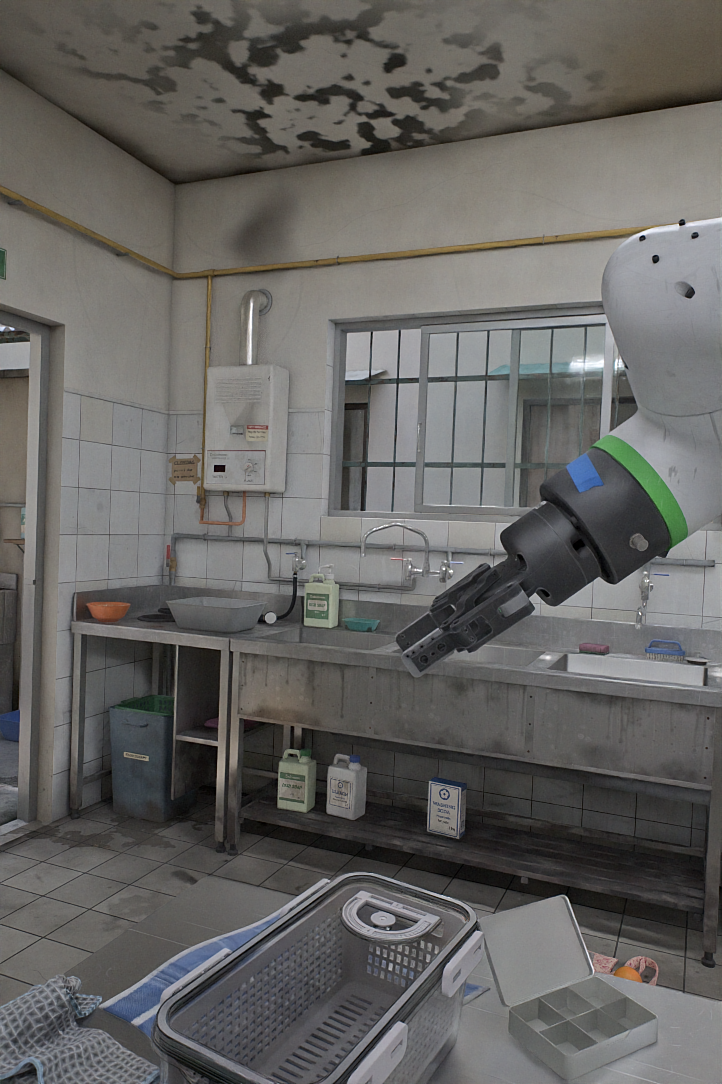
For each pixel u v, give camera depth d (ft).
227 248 12.468
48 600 10.979
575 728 8.428
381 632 11.116
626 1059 2.433
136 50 9.156
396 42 8.804
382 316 11.513
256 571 12.338
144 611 12.438
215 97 10.109
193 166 12.130
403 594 11.400
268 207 12.176
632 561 2.023
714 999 7.445
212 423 11.960
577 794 10.488
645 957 7.969
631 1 7.981
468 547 11.020
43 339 10.808
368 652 9.374
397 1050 1.908
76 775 11.124
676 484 1.960
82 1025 2.492
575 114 10.179
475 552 10.872
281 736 12.202
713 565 9.711
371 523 11.579
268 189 12.172
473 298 10.949
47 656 10.998
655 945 8.371
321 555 11.900
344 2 8.163
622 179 10.176
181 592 12.645
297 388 12.021
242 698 10.016
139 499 12.380
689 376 1.807
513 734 8.686
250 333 11.849
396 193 11.367
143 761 11.175
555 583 2.031
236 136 11.120
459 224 11.014
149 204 12.269
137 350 12.172
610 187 10.234
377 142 11.130
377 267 11.494
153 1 8.271
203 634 10.281
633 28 8.405
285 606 11.921
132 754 11.237
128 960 2.861
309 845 10.572
